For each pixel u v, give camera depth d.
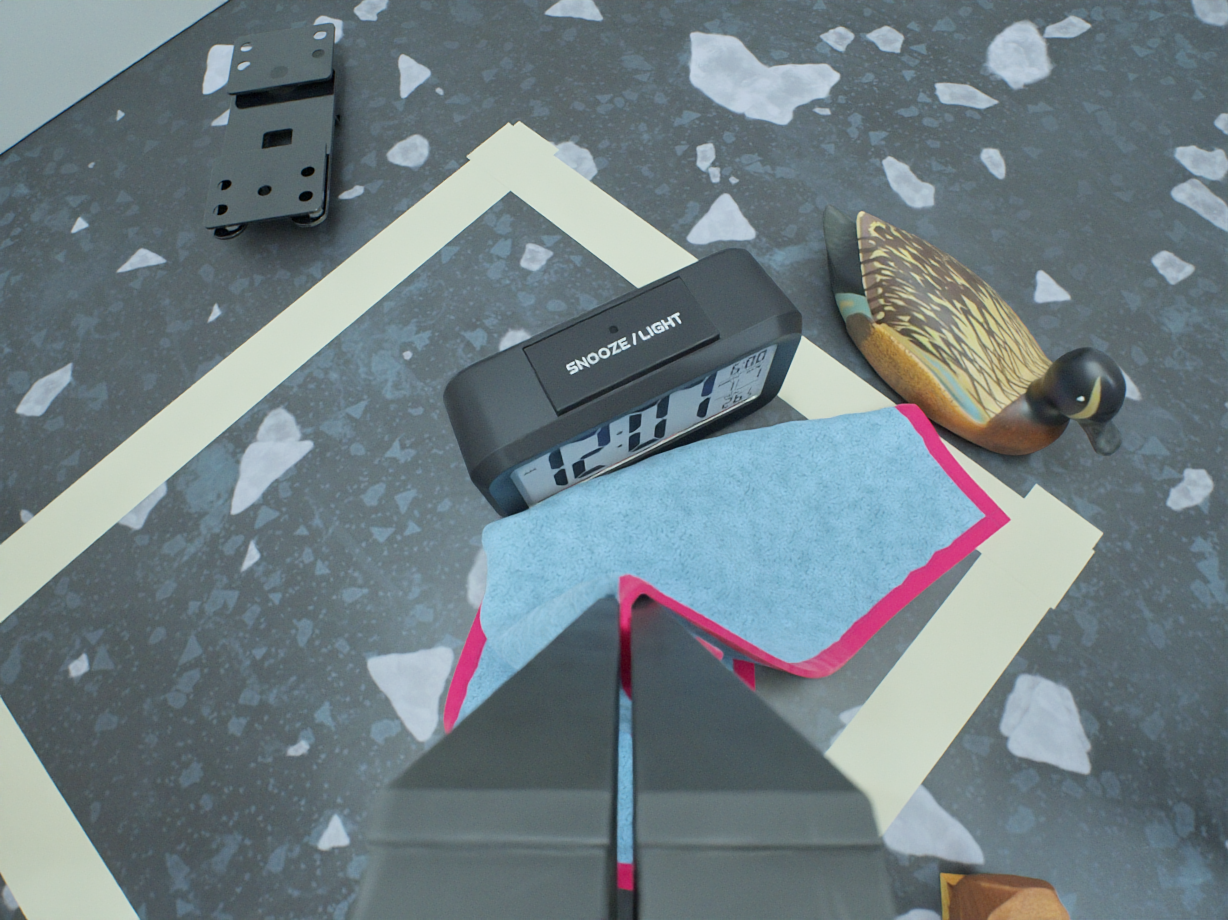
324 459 0.308
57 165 0.382
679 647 0.122
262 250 0.352
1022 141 0.354
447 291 0.337
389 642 0.277
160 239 0.359
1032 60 0.375
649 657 0.116
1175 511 0.280
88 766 0.265
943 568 0.274
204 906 0.245
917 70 0.376
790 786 0.073
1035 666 0.261
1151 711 0.253
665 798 0.071
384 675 0.272
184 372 0.328
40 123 0.393
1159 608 0.266
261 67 0.379
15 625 0.287
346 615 0.282
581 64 0.390
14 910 0.247
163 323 0.339
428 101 0.385
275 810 0.256
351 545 0.292
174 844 0.253
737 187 0.352
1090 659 0.261
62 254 0.359
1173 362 0.304
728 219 0.345
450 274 0.341
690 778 0.075
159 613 0.286
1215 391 0.298
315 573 0.289
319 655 0.276
